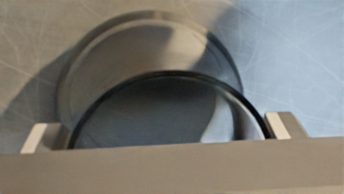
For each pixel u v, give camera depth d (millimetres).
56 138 206
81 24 269
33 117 276
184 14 275
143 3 271
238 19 279
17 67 270
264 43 283
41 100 275
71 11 267
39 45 269
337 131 299
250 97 289
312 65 289
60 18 267
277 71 288
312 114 295
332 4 283
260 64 286
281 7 280
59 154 158
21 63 270
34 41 268
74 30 269
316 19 284
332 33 287
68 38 270
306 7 282
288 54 286
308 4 282
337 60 290
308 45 287
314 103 294
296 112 294
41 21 266
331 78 292
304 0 281
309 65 289
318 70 290
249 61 284
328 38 287
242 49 283
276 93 290
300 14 282
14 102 273
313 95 293
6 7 263
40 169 152
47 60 271
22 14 264
